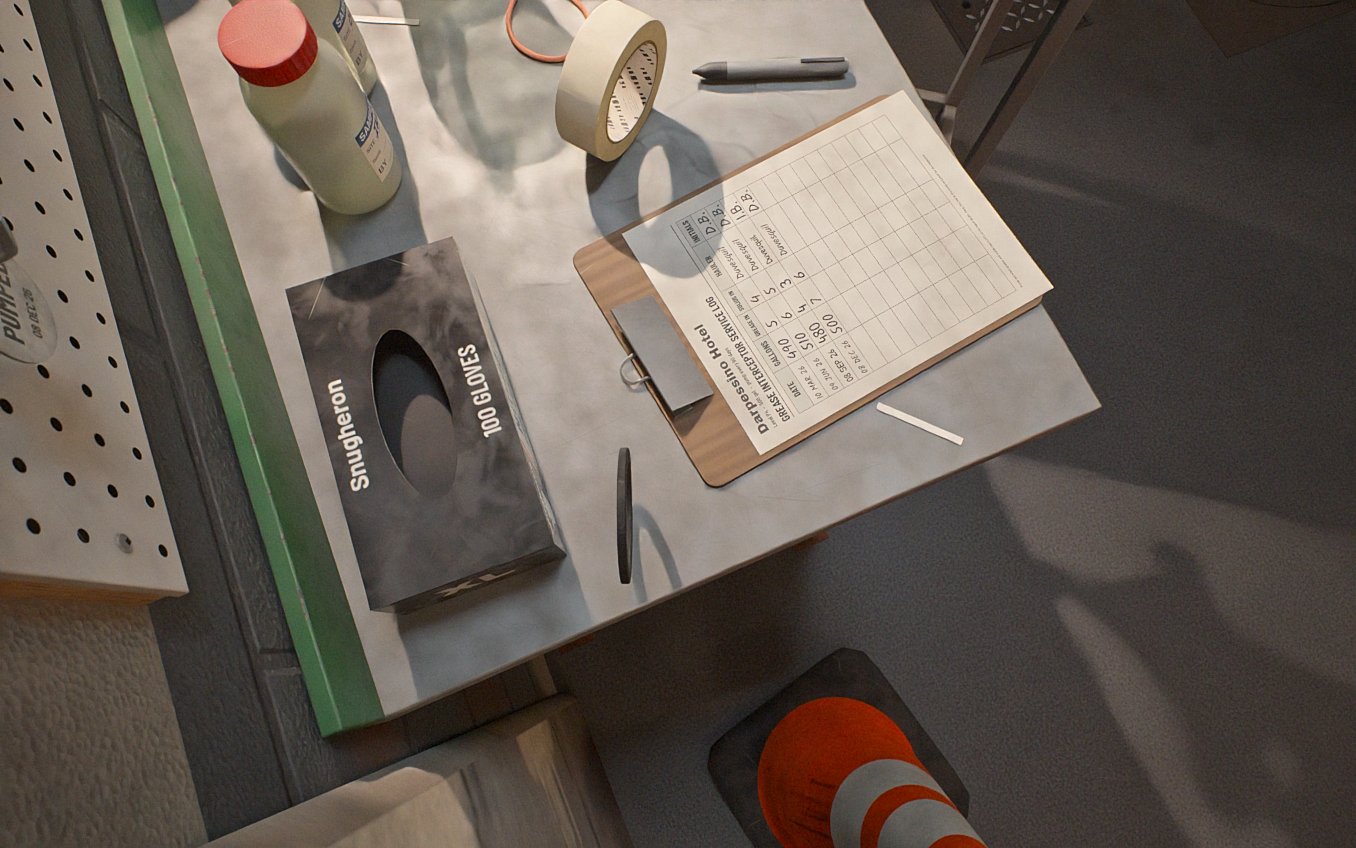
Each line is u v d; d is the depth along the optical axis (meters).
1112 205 1.669
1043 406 0.608
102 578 0.314
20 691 0.279
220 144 0.659
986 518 1.497
